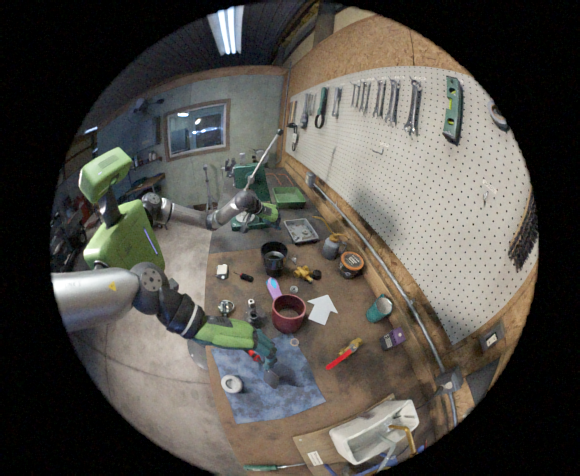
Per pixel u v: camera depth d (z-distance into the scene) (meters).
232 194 1.273
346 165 0.740
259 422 0.242
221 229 0.911
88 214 2.083
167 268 1.635
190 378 0.794
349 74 0.446
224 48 0.582
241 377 0.366
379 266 0.656
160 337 0.986
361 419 0.218
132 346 0.743
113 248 0.210
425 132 0.278
